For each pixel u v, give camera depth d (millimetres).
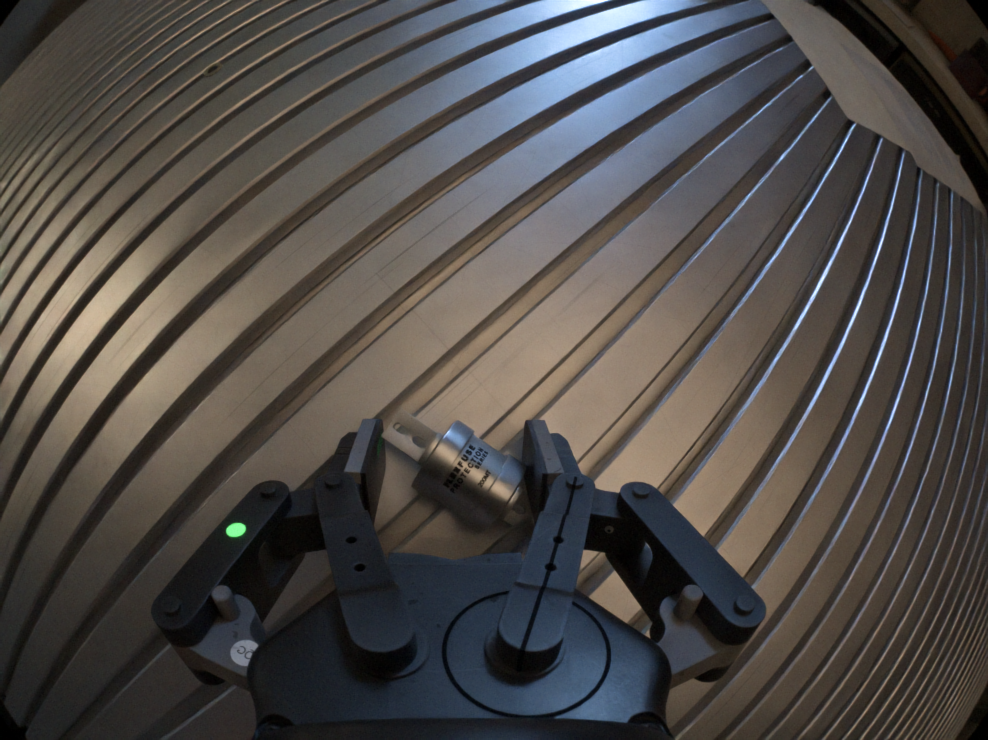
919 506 192
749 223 216
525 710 62
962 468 206
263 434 179
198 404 178
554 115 228
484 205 200
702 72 246
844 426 202
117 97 202
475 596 87
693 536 103
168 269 185
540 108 218
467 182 202
